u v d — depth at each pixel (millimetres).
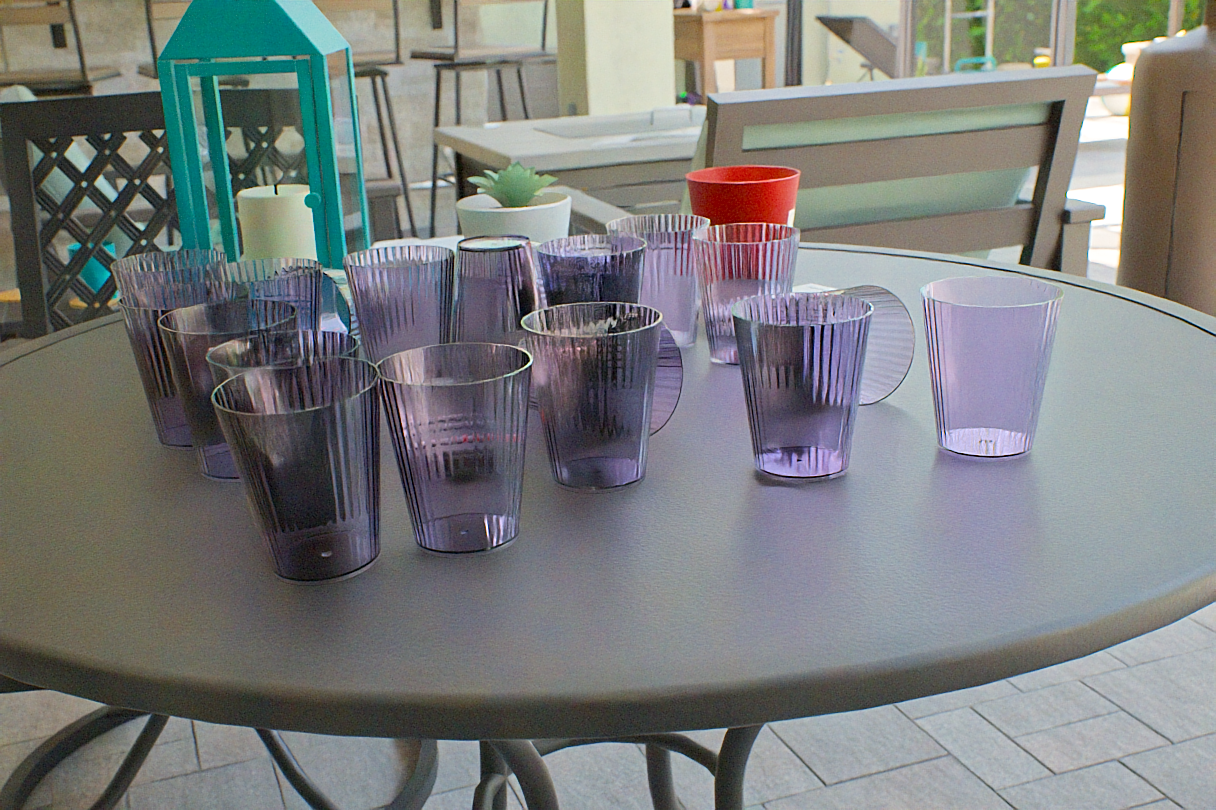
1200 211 3509
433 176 5491
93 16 5244
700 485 841
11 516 841
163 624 689
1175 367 1035
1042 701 1962
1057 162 2312
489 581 721
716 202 1368
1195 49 3435
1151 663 2055
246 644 664
